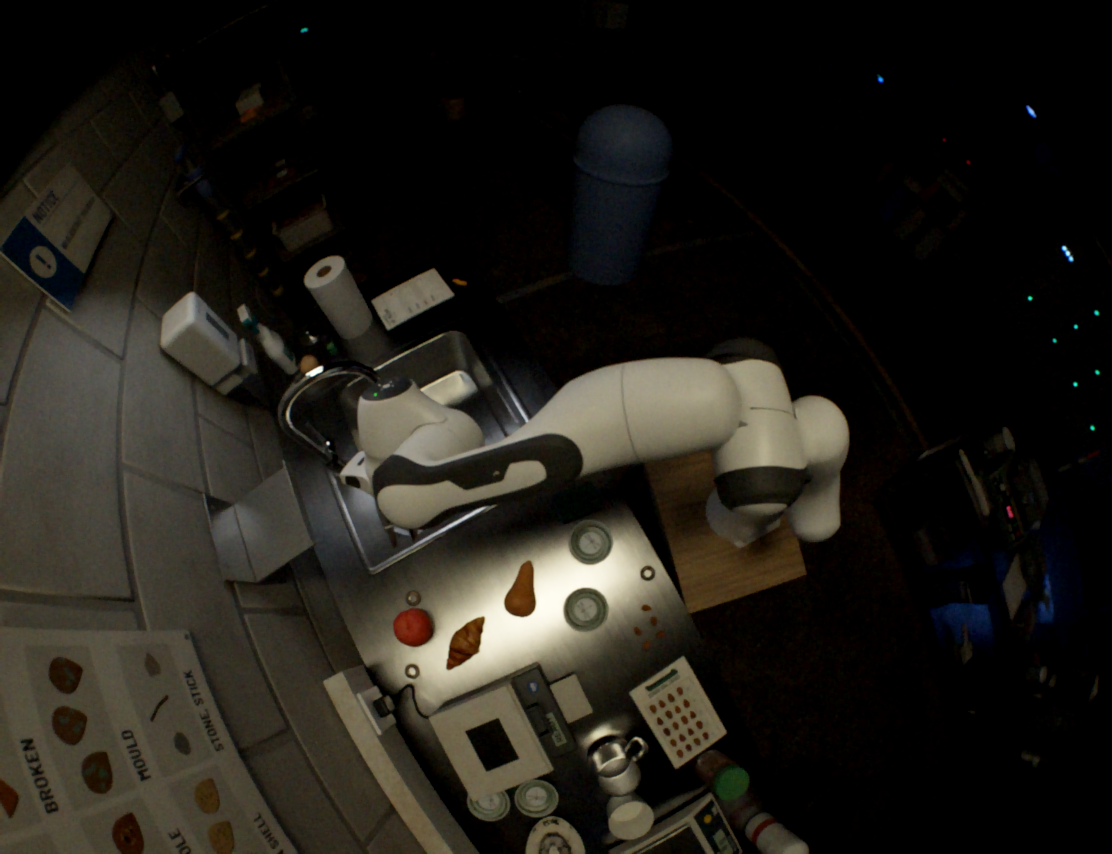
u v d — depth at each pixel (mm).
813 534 631
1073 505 2187
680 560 977
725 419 351
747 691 1760
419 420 482
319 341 946
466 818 800
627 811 815
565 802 817
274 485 589
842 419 403
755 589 976
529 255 2049
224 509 546
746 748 848
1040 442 2227
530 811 796
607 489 917
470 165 2197
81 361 237
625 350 1972
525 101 1375
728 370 391
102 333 278
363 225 2070
